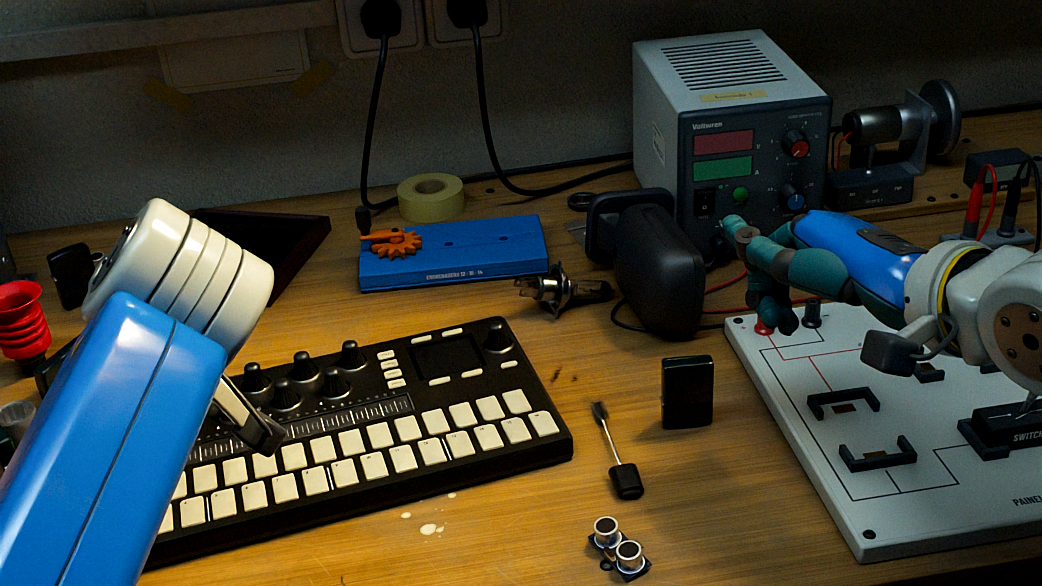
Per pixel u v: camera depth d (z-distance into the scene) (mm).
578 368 892
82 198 1172
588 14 1152
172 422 467
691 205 983
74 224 1185
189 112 1141
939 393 806
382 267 1014
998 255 596
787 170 976
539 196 1160
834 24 1199
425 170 1215
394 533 745
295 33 1112
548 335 935
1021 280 533
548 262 1013
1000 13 1222
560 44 1164
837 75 1231
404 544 735
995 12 1221
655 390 860
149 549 439
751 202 988
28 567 402
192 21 1079
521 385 844
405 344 903
